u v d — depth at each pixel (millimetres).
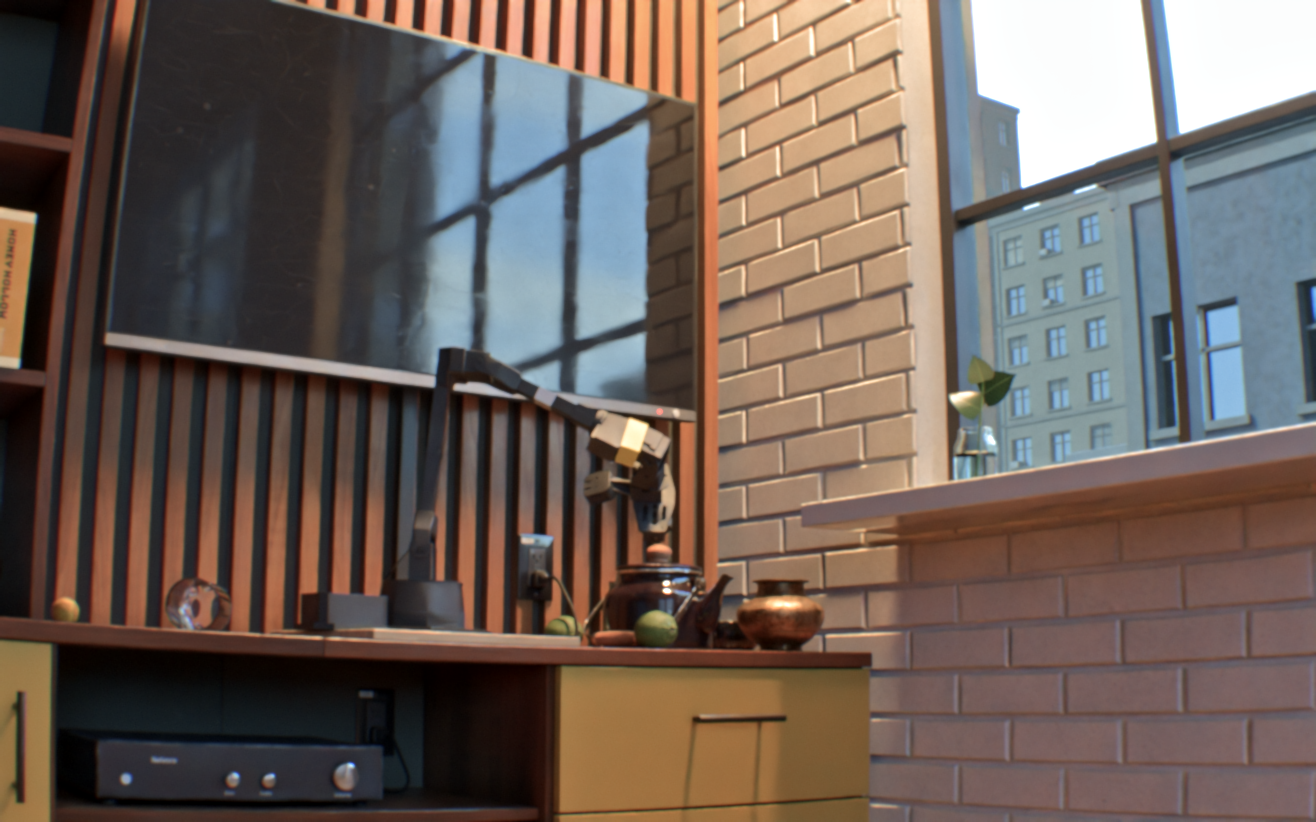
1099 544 2137
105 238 2268
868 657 2464
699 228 2960
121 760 1820
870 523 2305
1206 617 1958
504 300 2562
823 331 2743
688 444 2836
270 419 2380
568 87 2710
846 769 2405
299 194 2368
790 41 2913
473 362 2253
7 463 2088
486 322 2535
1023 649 2233
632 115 2786
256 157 2332
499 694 2249
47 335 1904
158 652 2218
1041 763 2182
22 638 1691
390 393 2525
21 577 1896
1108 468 1870
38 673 1698
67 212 1925
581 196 2689
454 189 2538
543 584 2569
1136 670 2048
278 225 2338
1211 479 1805
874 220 2645
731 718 2234
